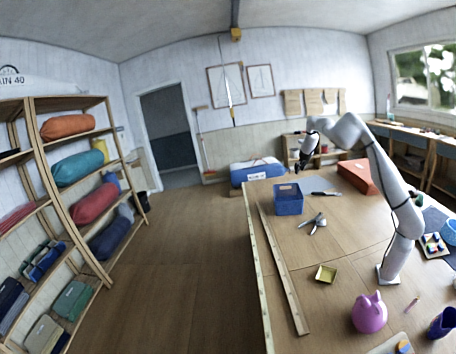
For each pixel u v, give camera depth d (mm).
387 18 1320
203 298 1237
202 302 1200
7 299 319
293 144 3262
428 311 238
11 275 560
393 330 277
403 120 2167
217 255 1705
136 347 797
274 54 2635
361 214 919
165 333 937
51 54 1081
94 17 1057
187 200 3043
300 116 3057
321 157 3347
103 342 777
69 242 1149
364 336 320
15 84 546
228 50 2627
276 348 399
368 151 435
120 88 2779
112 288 1349
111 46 1885
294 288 619
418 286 357
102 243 1542
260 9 1806
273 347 405
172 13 1601
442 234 465
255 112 3054
